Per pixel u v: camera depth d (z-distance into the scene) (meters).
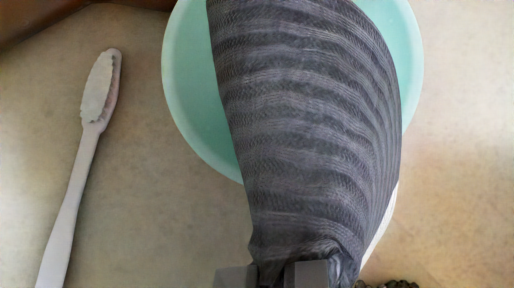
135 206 0.357
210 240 0.357
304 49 0.175
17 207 0.358
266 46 0.176
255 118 0.170
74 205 0.348
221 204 0.357
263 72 0.174
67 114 0.358
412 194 0.356
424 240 0.356
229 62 0.182
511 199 0.355
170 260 0.357
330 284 0.165
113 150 0.358
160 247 0.357
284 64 0.173
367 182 0.173
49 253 0.349
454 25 0.357
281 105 0.169
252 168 0.165
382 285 0.350
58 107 0.358
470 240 0.355
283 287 0.151
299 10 0.179
